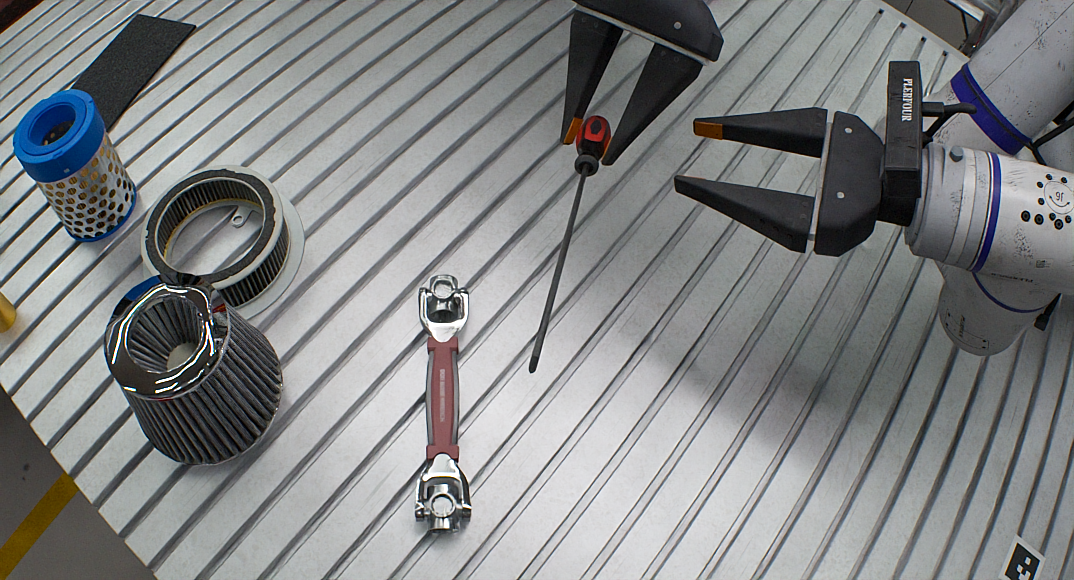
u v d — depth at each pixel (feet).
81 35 3.000
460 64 3.022
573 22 1.972
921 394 2.433
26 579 4.037
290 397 2.239
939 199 1.597
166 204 2.337
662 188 2.772
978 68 1.834
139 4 3.096
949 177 1.585
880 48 3.373
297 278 2.441
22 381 2.169
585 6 1.983
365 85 2.889
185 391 1.737
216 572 1.950
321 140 2.773
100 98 2.755
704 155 2.859
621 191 2.730
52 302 2.307
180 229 2.485
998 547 2.162
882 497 2.235
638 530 2.137
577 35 1.973
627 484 2.204
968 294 1.915
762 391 2.389
